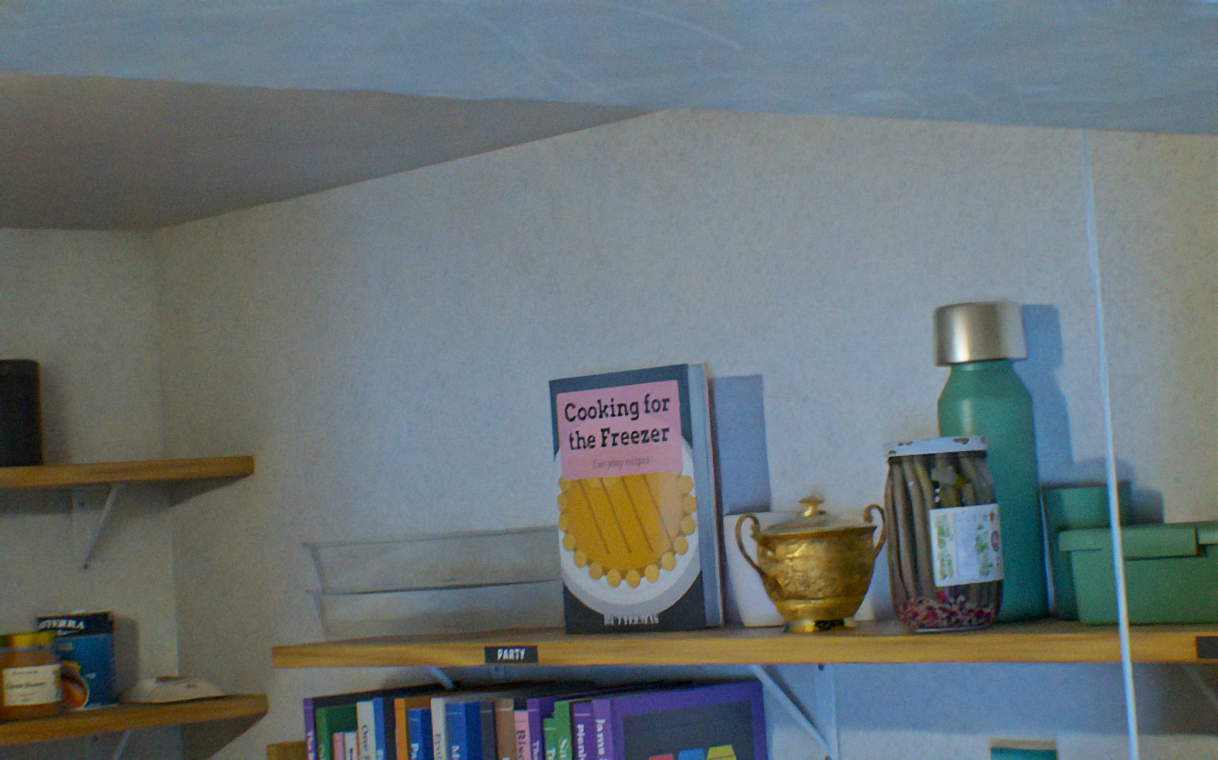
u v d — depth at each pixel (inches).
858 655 88.38
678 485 101.21
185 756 135.59
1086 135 36.27
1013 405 91.61
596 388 104.26
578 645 98.98
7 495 131.02
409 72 19.62
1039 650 82.67
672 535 101.46
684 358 107.55
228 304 132.12
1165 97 23.68
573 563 105.26
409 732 108.21
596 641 98.28
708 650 93.76
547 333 113.92
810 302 102.23
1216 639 77.75
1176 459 89.64
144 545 135.41
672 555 101.47
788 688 103.45
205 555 133.99
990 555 87.28
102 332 134.97
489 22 17.88
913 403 98.37
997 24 19.34
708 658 93.76
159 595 135.69
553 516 113.81
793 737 103.29
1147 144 90.32
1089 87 22.75
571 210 112.62
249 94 97.38
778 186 103.42
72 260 134.28
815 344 102.07
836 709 101.55
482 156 117.03
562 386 105.60
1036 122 24.70
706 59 19.95
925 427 97.95
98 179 116.92
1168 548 82.36
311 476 127.06
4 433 126.22
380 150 113.93
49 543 132.18
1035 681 94.30
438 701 106.69
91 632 128.46
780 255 103.40
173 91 95.65
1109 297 91.60
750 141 104.54
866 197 99.97
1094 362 92.13
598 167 111.29
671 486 101.47
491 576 117.01
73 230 134.46
